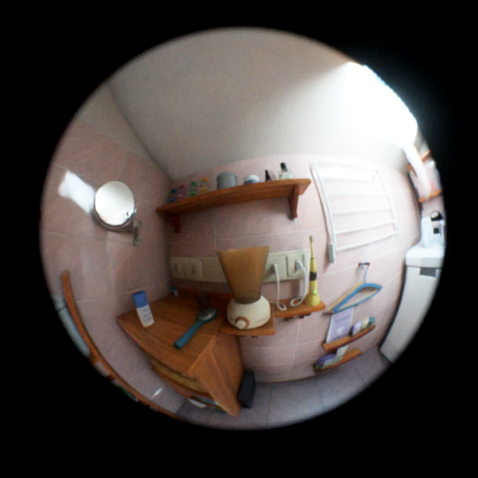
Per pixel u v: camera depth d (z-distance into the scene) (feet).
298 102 0.728
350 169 1.241
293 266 1.212
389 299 0.645
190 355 0.407
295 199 1.188
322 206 1.316
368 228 1.081
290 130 1.138
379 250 0.962
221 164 1.718
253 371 0.975
